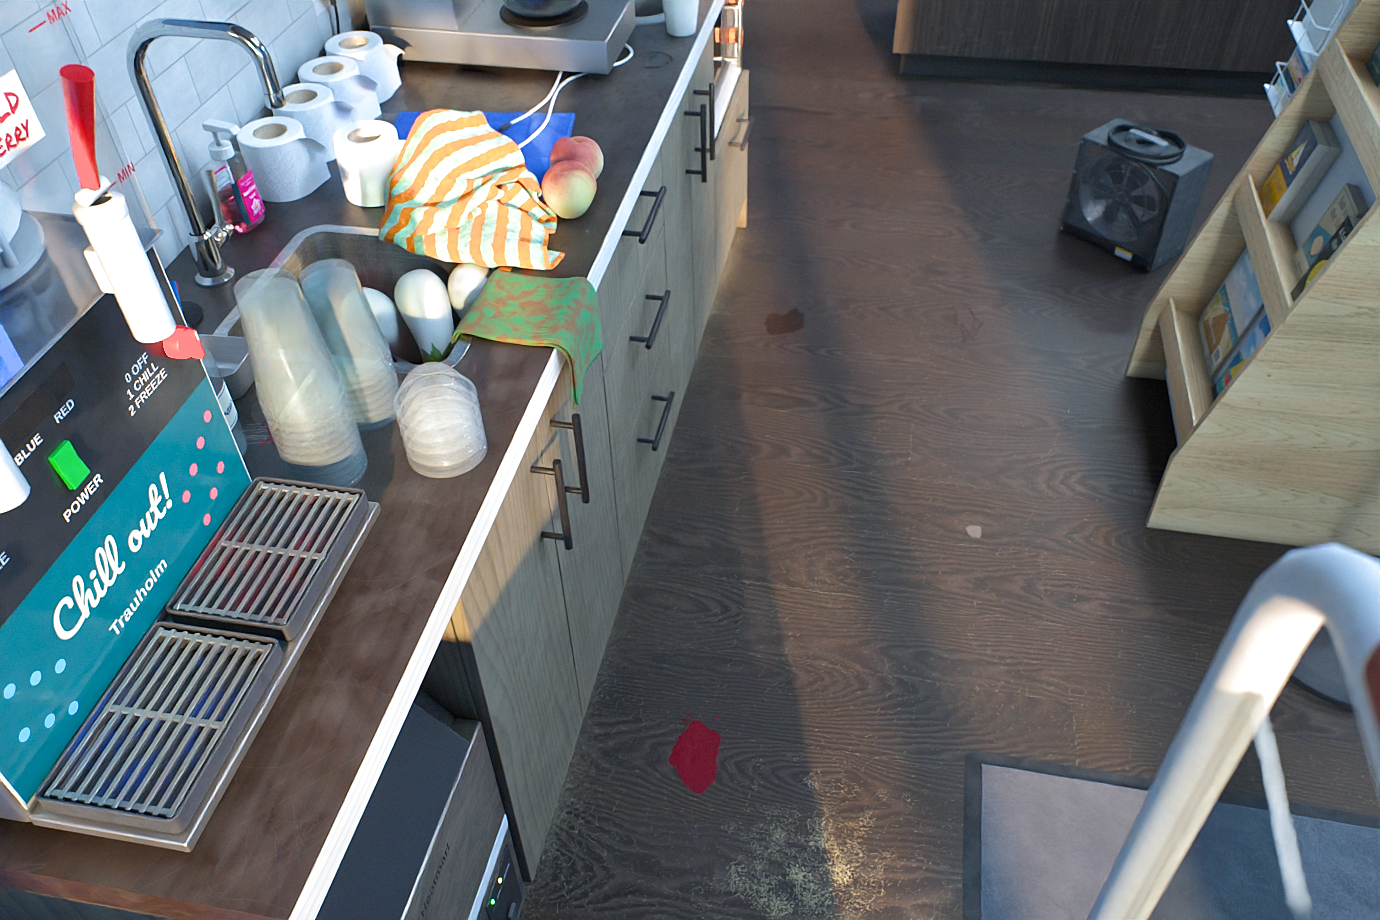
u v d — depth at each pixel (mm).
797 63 4134
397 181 1646
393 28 2028
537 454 1506
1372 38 2156
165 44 1554
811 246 3244
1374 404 2096
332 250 1691
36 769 948
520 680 1556
